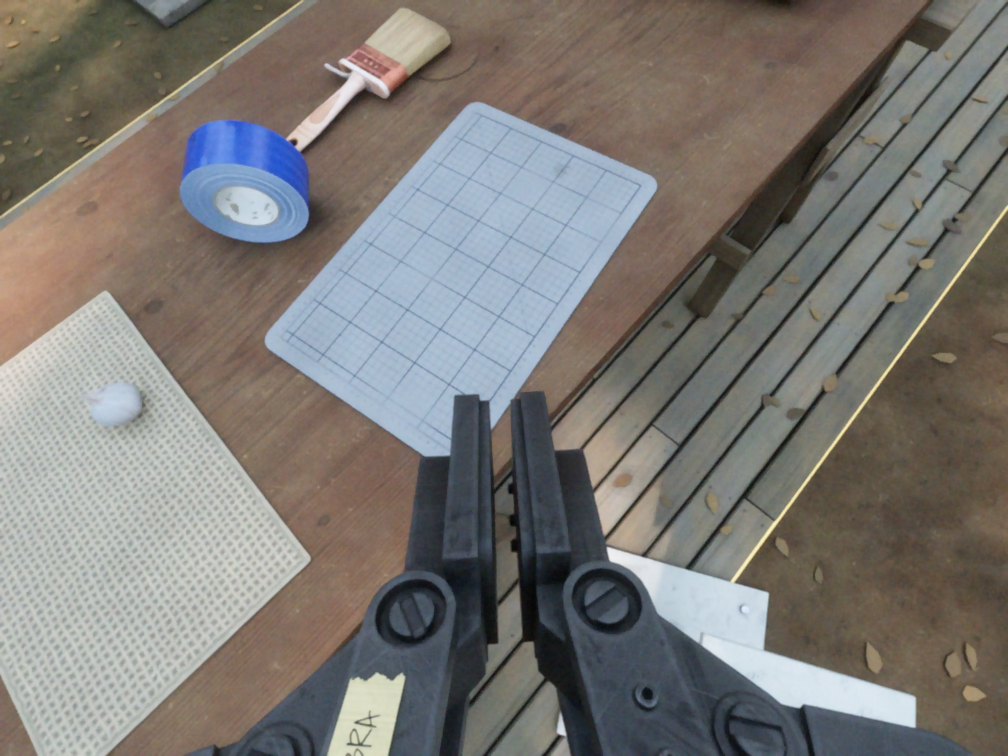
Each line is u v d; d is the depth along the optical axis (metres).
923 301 1.363
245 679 0.465
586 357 0.553
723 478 1.240
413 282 0.602
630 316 0.566
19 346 0.619
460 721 0.074
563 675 0.073
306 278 0.620
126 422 0.548
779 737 0.057
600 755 0.054
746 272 1.439
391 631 0.066
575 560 0.077
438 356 0.565
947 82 1.625
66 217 0.689
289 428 0.551
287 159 0.568
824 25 0.702
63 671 0.478
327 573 0.493
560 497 0.078
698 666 0.065
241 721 0.453
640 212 0.612
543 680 1.155
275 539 0.507
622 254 0.596
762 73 0.680
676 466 1.260
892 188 1.551
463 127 0.685
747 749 0.055
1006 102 1.579
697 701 0.061
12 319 0.635
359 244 0.629
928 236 1.432
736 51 0.698
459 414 0.094
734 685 0.063
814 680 0.526
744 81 0.677
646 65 0.703
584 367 0.549
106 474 0.546
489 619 0.082
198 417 0.562
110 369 0.593
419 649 0.062
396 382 0.557
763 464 1.246
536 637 0.080
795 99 0.659
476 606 0.072
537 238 0.611
